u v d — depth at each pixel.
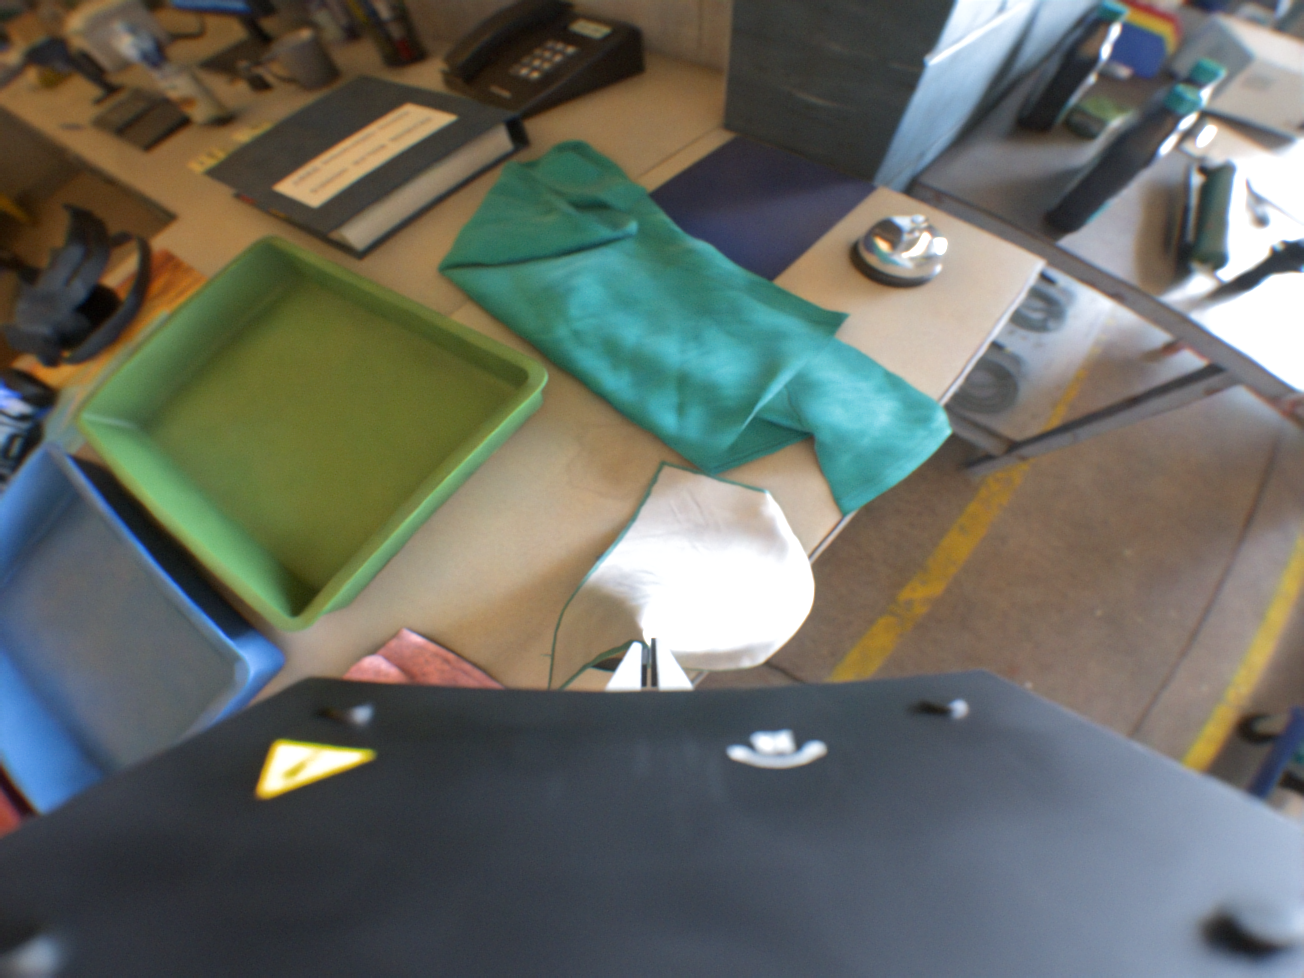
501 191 0.452
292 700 0.070
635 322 0.411
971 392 1.190
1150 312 0.552
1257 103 0.600
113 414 0.389
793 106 0.433
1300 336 0.507
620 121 0.516
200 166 0.626
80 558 0.377
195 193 0.605
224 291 0.409
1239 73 0.559
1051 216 0.555
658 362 0.393
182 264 0.484
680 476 0.382
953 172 0.598
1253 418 1.362
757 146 0.490
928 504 1.330
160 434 0.412
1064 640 1.196
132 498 0.397
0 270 1.842
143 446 0.394
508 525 0.377
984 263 0.437
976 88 0.495
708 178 0.475
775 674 1.215
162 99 0.680
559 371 0.415
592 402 0.405
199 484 0.393
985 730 0.061
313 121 0.478
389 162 0.440
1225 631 1.164
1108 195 0.477
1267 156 0.620
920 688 0.079
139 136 0.664
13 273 1.857
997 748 0.055
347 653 0.351
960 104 0.496
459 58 0.500
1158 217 0.572
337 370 0.421
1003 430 1.157
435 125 0.456
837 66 0.365
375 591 0.365
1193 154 0.616
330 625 0.358
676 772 0.055
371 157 0.445
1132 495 1.307
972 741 0.058
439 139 0.447
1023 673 1.178
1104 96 0.669
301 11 0.777
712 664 0.331
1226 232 0.497
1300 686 1.087
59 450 0.351
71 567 0.374
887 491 1.346
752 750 0.061
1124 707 1.126
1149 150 0.402
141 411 0.411
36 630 0.356
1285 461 1.310
